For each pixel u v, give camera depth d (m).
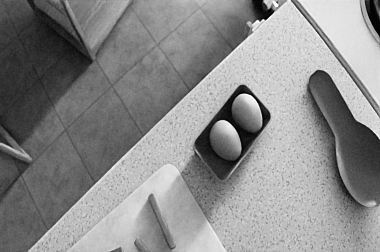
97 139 1.396
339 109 0.470
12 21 1.546
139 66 1.487
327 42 0.514
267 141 0.465
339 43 0.513
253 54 0.500
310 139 0.467
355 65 0.504
